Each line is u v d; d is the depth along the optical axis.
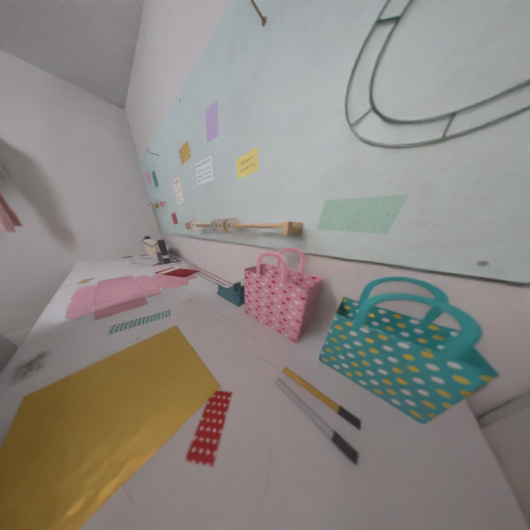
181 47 0.470
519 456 0.223
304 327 0.352
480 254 0.198
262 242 0.476
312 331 0.387
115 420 0.202
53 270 0.993
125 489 0.150
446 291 0.243
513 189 0.168
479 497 0.149
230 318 0.435
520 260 0.180
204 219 0.693
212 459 0.170
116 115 0.991
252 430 0.195
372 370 0.226
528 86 0.147
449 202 0.202
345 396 0.237
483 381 0.149
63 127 0.857
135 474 0.159
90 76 0.789
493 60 0.154
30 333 0.358
